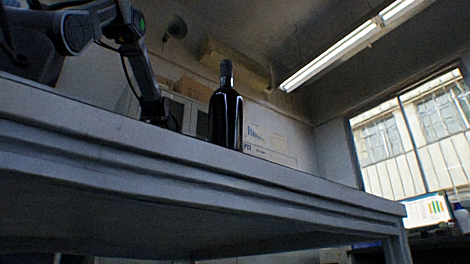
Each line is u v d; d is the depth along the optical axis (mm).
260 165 386
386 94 3087
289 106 3667
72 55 349
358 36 2525
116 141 269
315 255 2888
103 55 2219
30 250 950
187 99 2017
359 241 680
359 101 3294
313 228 474
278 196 400
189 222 655
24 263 1164
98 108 270
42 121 232
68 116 248
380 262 2398
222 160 345
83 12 366
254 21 3294
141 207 512
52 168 233
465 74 2472
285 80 2997
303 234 825
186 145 319
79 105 259
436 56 2680
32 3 334
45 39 290
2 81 224
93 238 927
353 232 539
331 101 3705
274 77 3704
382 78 3159
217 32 3288
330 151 3493
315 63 2905
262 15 3219
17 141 226
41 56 280
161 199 290
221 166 341
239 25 3345
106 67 2197
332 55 2749
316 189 449
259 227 733
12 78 239
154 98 780
